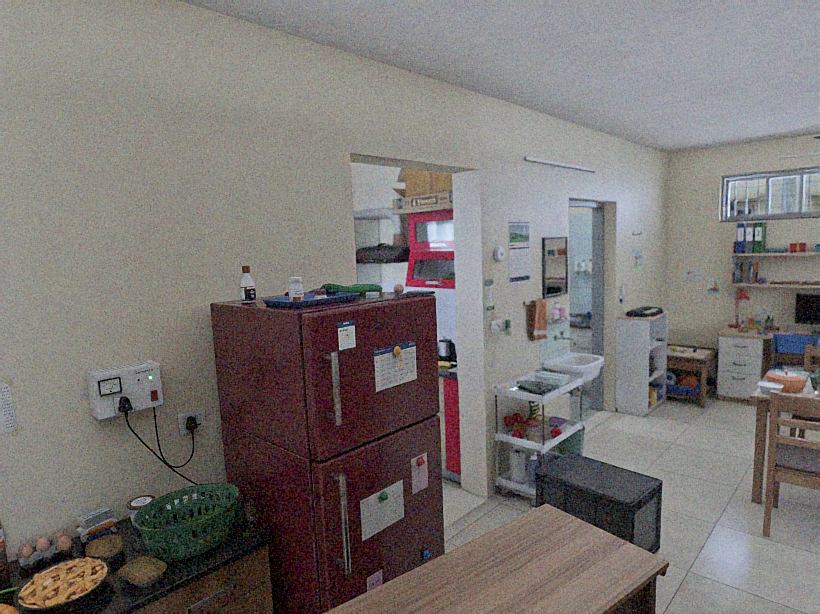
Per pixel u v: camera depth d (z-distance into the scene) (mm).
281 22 2136
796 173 5318
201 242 2025
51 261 1661
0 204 1554
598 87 3264
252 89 2145
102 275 1773
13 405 1605
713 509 3339
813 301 5128
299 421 1659
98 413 1704
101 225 1762
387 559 1861
